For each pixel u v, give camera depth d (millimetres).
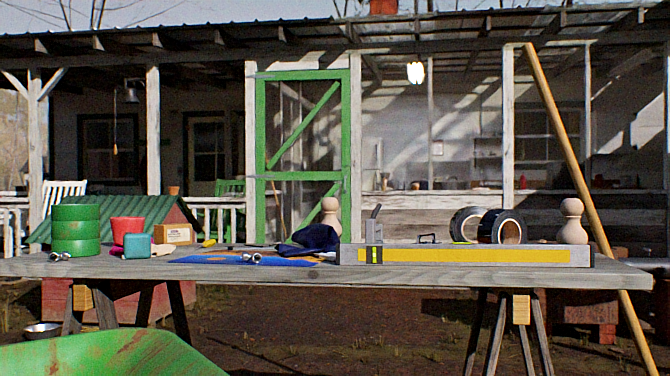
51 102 9823
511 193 5384
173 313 1963
